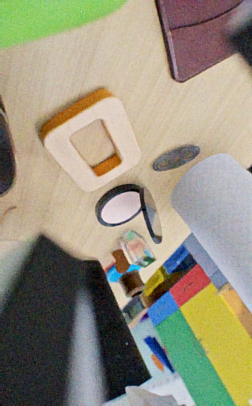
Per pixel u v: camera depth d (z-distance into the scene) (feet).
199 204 0.991
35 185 0.731
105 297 1.096
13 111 0.535
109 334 0.963
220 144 1.018
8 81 0.481
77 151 0.649
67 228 0.971
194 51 0.593
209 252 1.006
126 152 0.721
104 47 0.519
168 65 0.626
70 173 0.683
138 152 0.745
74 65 0.521
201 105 0.794
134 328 11.399
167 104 0.727
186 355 6.760
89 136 0.688
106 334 0.960
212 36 0.579
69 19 0.188
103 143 0.730
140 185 0.977
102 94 0.568
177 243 1.694
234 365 5.445
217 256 0.946
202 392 6.186
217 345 5.899
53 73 0.513
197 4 0.502
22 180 0.694
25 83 0.501
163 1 0.473
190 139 0.903
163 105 0.724
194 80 0.702
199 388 6.286
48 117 0.588
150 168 0.924
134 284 1.422
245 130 1.024
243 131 1.023
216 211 0.928
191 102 0.764
